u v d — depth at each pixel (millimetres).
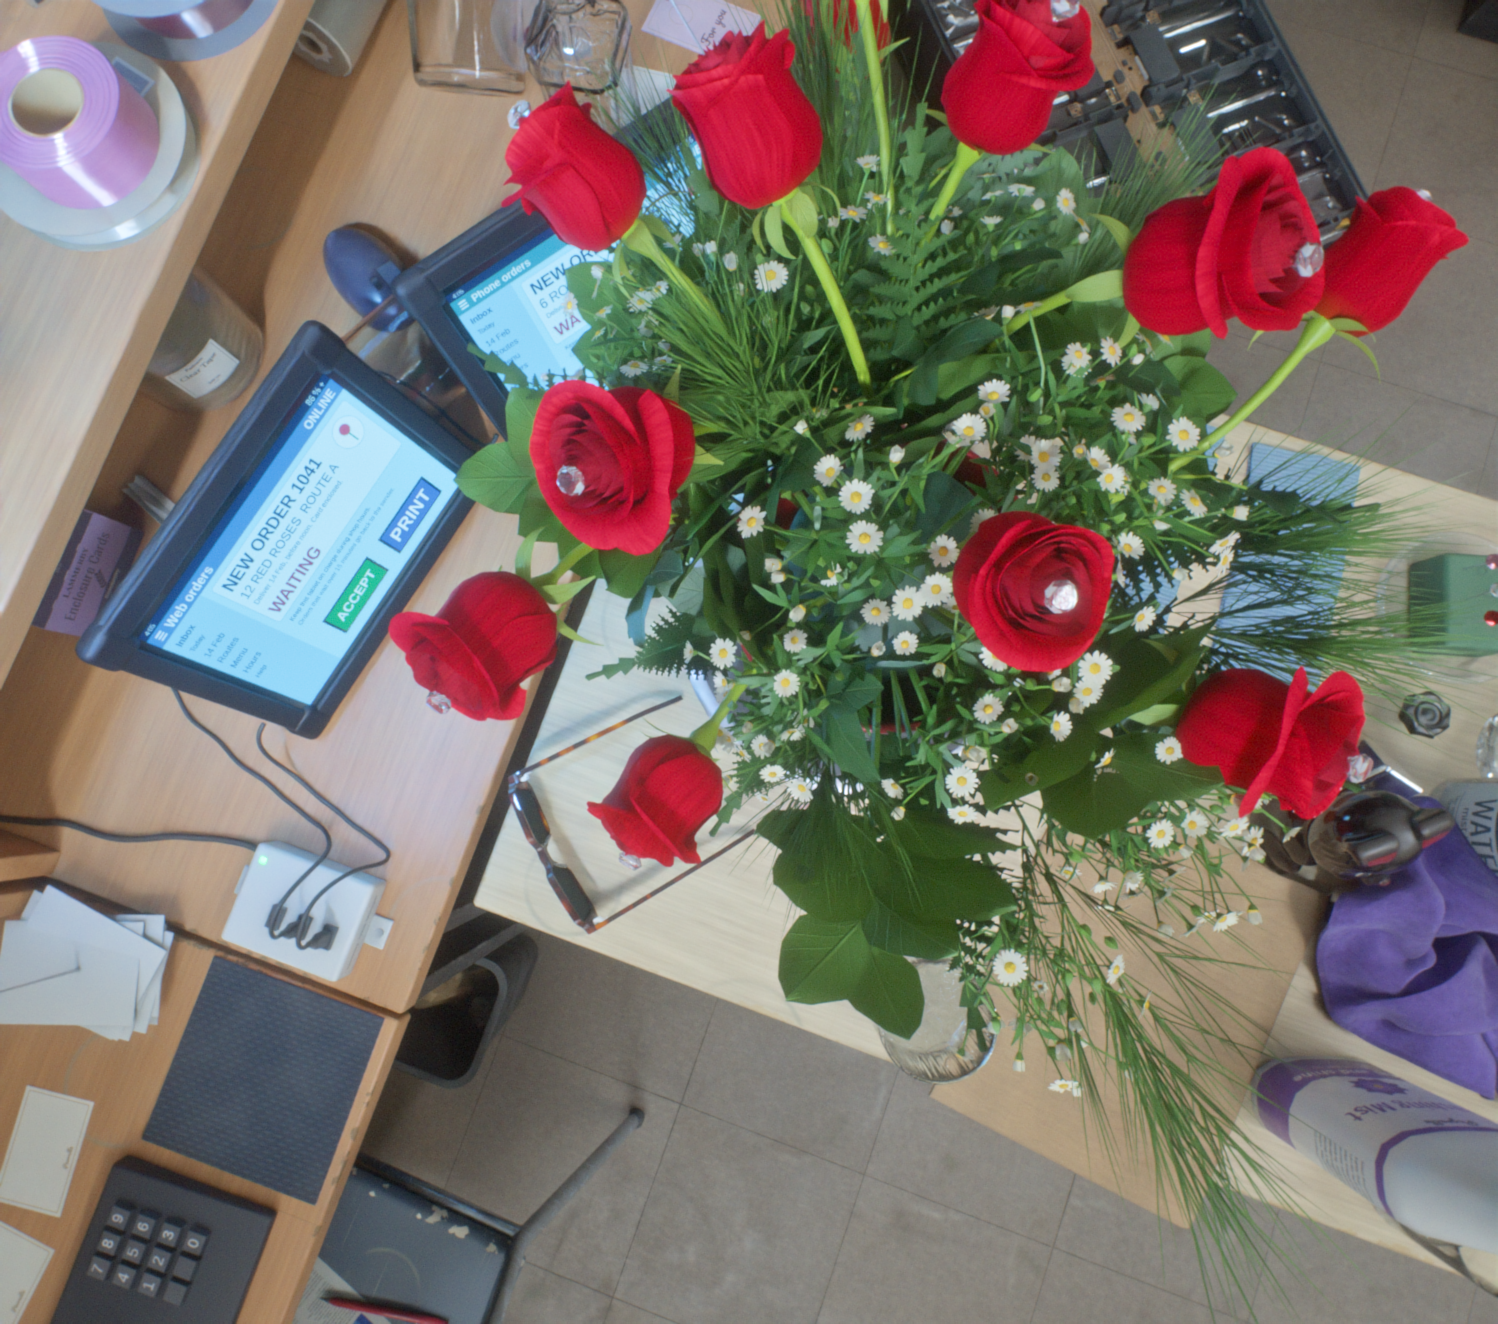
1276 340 1565
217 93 619
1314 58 1629
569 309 414
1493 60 1620
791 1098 1430
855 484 342
